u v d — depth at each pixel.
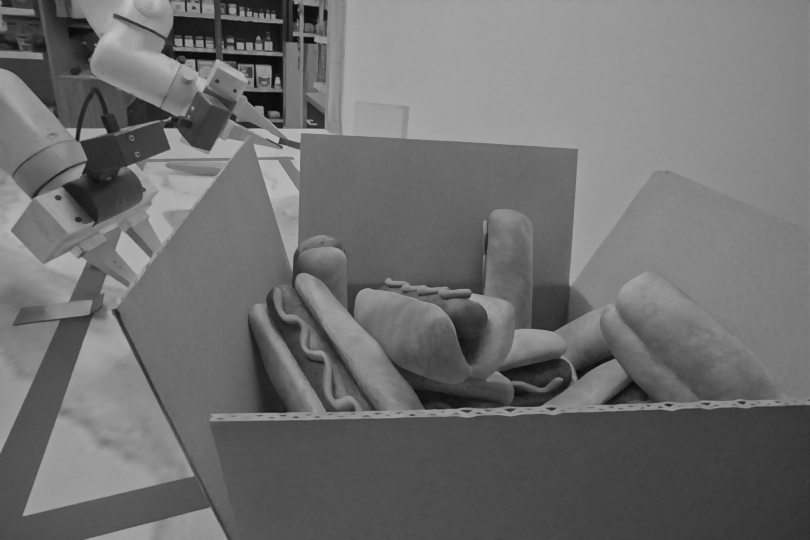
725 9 0.447
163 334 0.194
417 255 0.516
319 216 0.499
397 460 0.152
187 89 0.723
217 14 1.433
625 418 0.148
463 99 0.904
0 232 0.755
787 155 0.409
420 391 0.309
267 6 5.644
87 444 0.398
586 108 0.620
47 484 0.362
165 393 0.185
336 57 1.617
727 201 0.403
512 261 0.458
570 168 0.531
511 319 0.252
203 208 0.272
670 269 0.427
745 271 0.364
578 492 0.182
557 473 0.170
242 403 0.266
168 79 0.709
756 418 0.156
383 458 0.151
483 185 0.519
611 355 0.394
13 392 0.445
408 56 1.118
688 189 0.446
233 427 0.132
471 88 0.875
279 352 0.285
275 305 0.298
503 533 0.204
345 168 0.498
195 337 0.224
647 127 0.537
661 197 0.472
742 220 0.384
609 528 0.212
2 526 0.330
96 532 0.331
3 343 0.508
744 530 0.232
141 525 0.339
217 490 0.211
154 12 0.699
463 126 0.911
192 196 0.976
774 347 0.323
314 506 0.169
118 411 0.435
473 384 0.297
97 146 0.463
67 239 0.487
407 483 0.164
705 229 0.411
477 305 0.248
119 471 0.377
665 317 0.293
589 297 0.505
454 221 0.518
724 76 0.453
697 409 0.150
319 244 0.447
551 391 0.357
